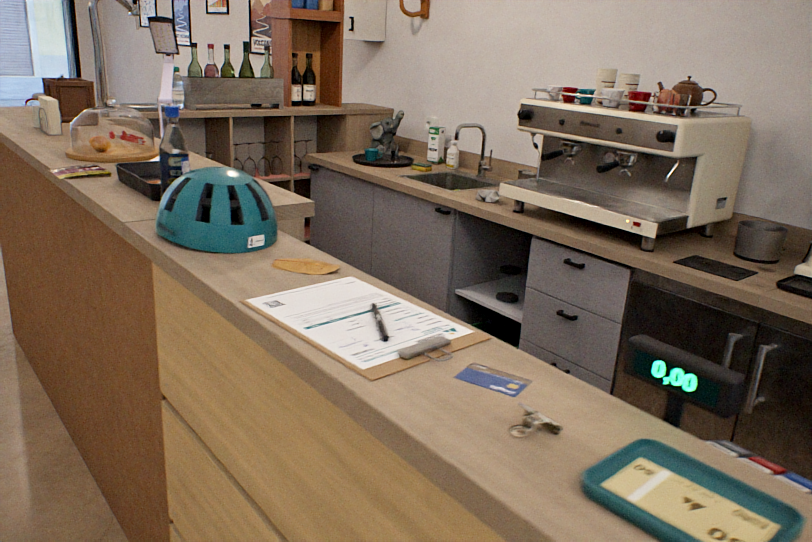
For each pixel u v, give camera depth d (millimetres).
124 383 1943
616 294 2481
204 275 1200
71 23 8471
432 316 1068
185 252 1316
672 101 2442
